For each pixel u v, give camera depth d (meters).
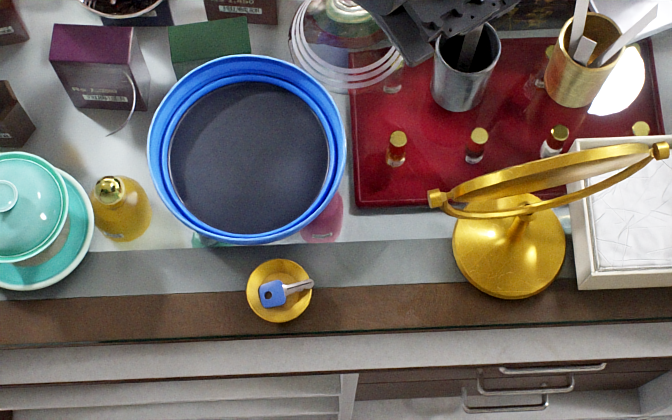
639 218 0.947
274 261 0.958
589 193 0.866
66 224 0.971
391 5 0.662
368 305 0.972
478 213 0.860
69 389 1.340
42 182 0.911
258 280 0.958
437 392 1.636
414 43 0.778
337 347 1.167
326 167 0.996
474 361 1.164
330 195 0.954
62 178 0.982
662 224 0.945
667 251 0.938
